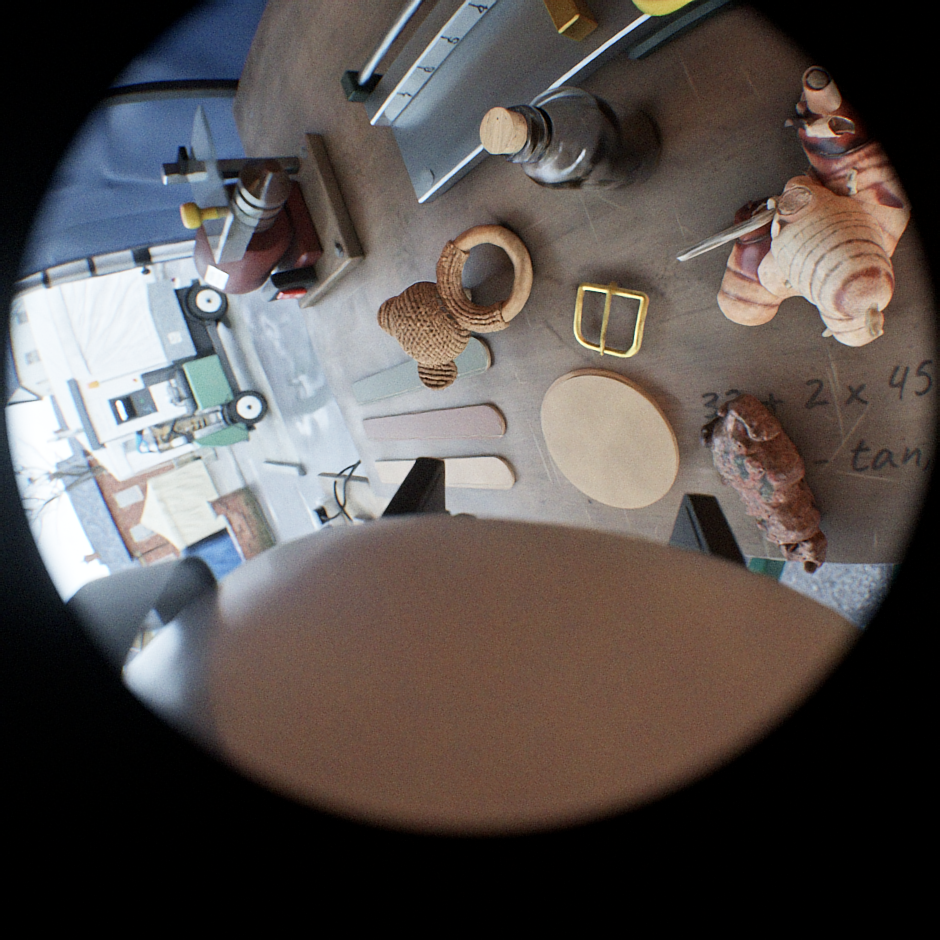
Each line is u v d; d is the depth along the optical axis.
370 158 0.348
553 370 0.281
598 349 0.242
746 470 0.177
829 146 0.111
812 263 0.117
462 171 0.255
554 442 0.293
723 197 0.175
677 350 0.215
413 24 0.264
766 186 0.161
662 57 0.170
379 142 0.331
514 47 0.193
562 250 0.245
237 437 4.160
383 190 0.350
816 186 0.121
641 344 0.229
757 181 0.162
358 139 0.352
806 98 0.109
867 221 0.109
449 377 0.302
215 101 0.603
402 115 0.267
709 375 0.207
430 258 0.335
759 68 0.144
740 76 0.151
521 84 0.198
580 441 0.275
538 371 0.291
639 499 0.255
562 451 0.290
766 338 0.181
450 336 0.280
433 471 0.060
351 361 0.507
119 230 0.840
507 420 0.332
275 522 6.985
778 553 0.206
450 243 0.276
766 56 0.140
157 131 0.609
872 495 0.163
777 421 0.170
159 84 0.439
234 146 0.754
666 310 0.212
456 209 0.296
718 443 0.189
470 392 0.355
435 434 0.414
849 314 0.113
